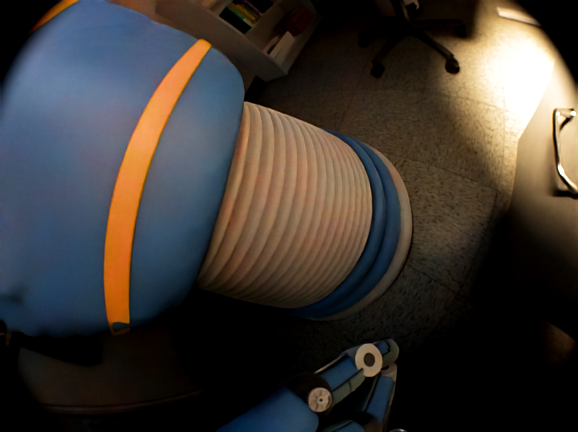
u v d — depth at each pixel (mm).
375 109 552
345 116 640
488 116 268
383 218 288
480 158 299
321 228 236
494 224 263
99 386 451
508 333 167
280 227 202
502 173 250
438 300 335
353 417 68
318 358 518
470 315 263
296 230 211
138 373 766
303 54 953
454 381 173
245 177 181
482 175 295
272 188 197
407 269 413
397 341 375
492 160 272
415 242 412
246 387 711
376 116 546
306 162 221
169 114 99
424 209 409
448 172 368
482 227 287
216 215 139
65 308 57
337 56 729
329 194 238
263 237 195
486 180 287
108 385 511
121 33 69
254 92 1205
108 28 56
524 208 150
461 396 122
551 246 62
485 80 249
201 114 116
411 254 414
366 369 99
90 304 72
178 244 115
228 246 182
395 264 342
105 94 66
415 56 433
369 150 368
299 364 558
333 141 291
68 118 50
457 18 245
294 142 219
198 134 116
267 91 1134
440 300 331
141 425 433
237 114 144
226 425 59
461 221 331
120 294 87
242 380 741
